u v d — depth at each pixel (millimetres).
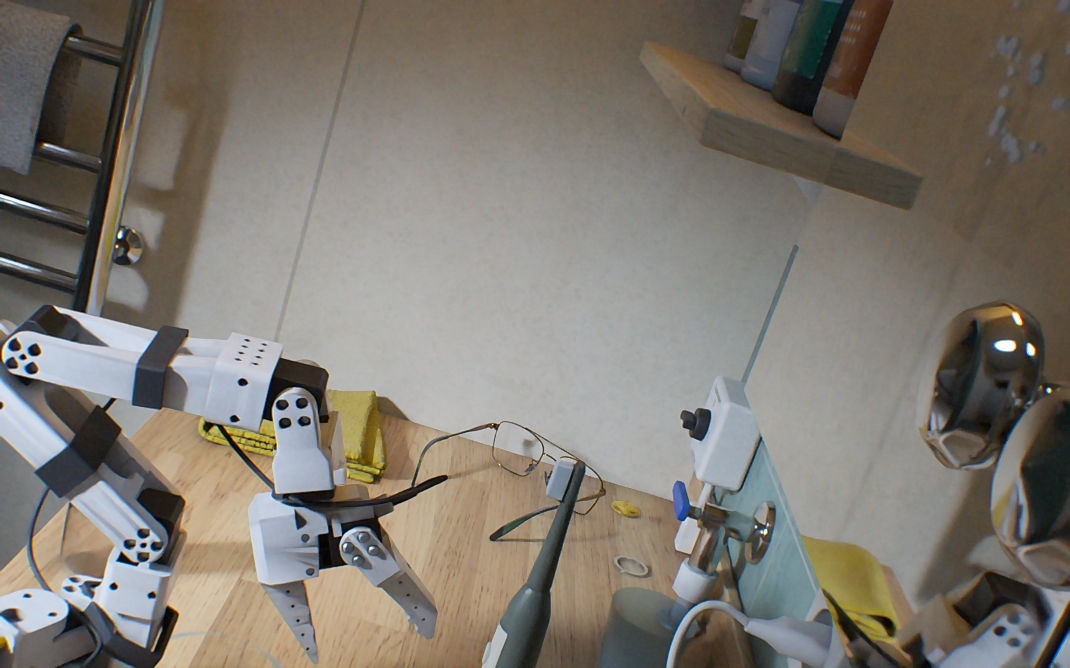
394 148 1136
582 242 1153
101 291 1111
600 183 1135
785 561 875
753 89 794
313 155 1142
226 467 1001
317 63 1116
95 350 587
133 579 623
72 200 1169
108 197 1076
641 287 1163
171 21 1112
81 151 1074
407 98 1121
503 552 1008
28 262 1110
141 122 1068
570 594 975
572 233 1151
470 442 1209
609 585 1010
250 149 1144
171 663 737
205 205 1163
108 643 632
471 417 1214
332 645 808
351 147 1138
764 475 1000
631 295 1166
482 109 1120
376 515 648
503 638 607
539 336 1184
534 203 1144
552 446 1218
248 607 820
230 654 764
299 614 651
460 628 876
